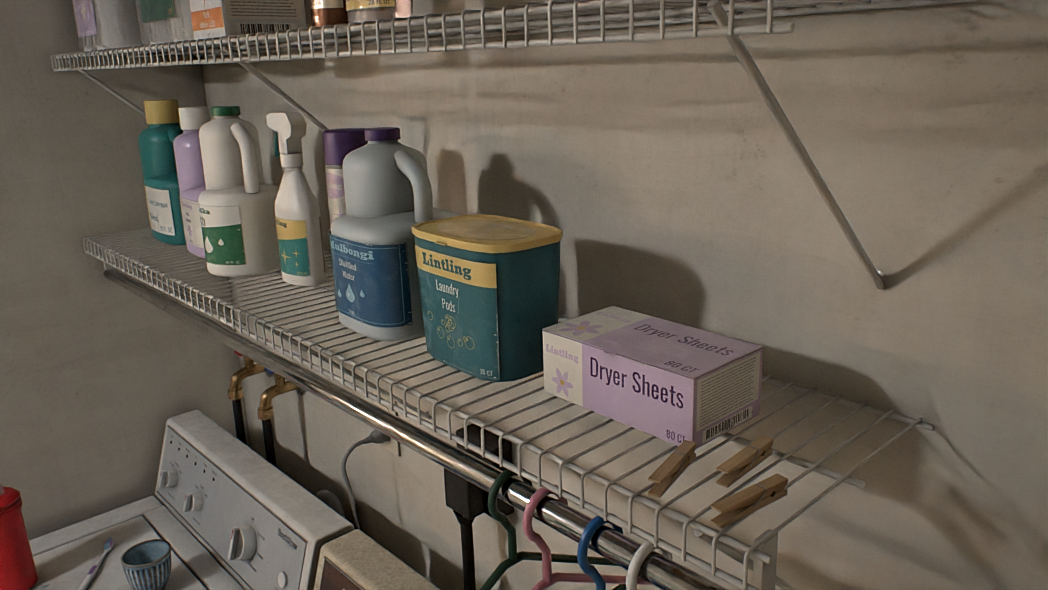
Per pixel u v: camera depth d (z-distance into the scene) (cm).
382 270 94.1
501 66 106.4
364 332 98.3
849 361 77.9
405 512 149.1
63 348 168.4
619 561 67.4
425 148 122.5
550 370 79.7
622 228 96.1
